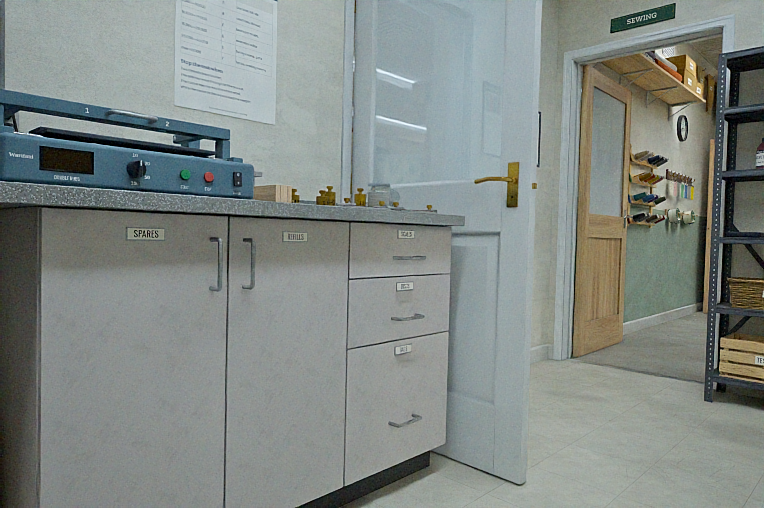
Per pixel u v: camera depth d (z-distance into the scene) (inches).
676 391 118.40
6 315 45.61
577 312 149.31
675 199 226.99
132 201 41.60
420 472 74.57
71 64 61.94
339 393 60.02
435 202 80.66
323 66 88.47
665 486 72.15
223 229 49.00
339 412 60.13
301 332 55.86
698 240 255.03
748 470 77.92
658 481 73.61
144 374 44.35
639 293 200.03
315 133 87.81
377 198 68.37
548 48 142.84
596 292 158.48
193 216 46.88
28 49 58.87
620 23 134.69
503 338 72.50
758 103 115.30
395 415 66.92
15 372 43.62
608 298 165.62
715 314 110.15
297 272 55.19
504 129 72.25
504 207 72.30
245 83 78.11
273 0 80.97
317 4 87.08
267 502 53.63
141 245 43.77
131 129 67.00
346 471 61.26
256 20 79.01
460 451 77.61
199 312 47.63
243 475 51.52
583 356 151.78
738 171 107.35
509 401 71.89
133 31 66.72
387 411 65.83
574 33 143.22
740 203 117.63
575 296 149.67
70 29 61.73
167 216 45.22
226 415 50.02
